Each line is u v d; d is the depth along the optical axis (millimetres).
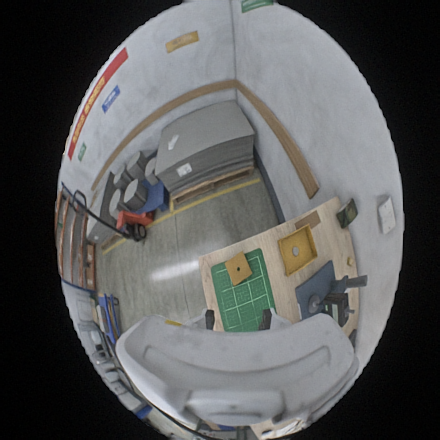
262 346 63
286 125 650
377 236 135
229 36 511
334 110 227
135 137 1178
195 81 990
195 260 1203
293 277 319
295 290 295
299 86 358
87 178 782
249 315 298
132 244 1314
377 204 127
